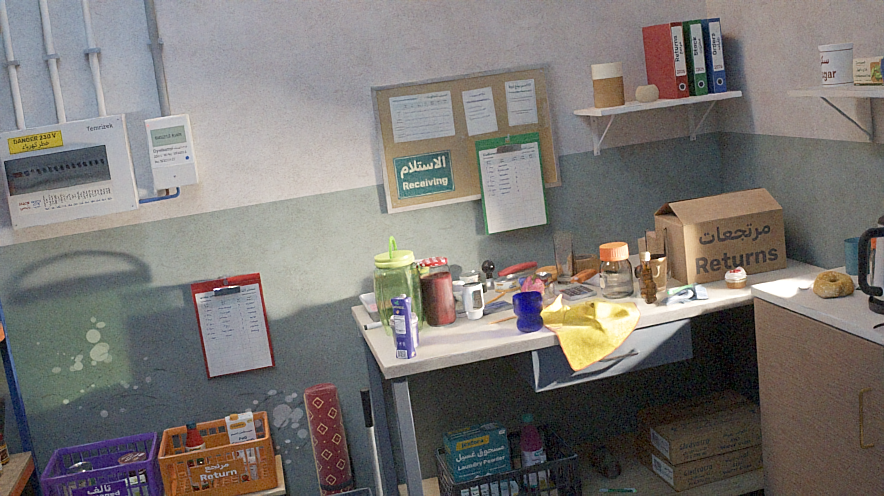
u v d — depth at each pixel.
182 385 3.092
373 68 3.099
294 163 3.082
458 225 3.232
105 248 2.980
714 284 2.821
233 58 2.994
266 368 3.148
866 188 2.596
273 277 3.114
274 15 3.005
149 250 3.012
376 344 2.683
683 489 2.910
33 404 2.989
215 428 3.135
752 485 2.873
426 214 3.202
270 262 3.105
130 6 2.901
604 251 2.802
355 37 3.073
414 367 2.474
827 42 2.663
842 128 2.664
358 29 3.071
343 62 3.075
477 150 3.180
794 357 2.416
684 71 3.096
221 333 3.080
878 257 2.174
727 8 3.191
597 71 3.117
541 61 3.223
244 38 2.994
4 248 2.907
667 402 3.503
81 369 3.010
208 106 2.996
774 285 2.562
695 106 3.373
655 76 3.225
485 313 2.834
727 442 2.921
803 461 2.441
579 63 3.254
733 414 3.007
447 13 3.130
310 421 3.092
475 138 3.188
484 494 2.837
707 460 2.918
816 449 2.369
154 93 2.953
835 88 2.369
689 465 2.904
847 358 2.177
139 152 2.966
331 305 3.170
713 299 2.661
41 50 2.857
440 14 3.125
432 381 3.284
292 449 3.204
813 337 2.312
